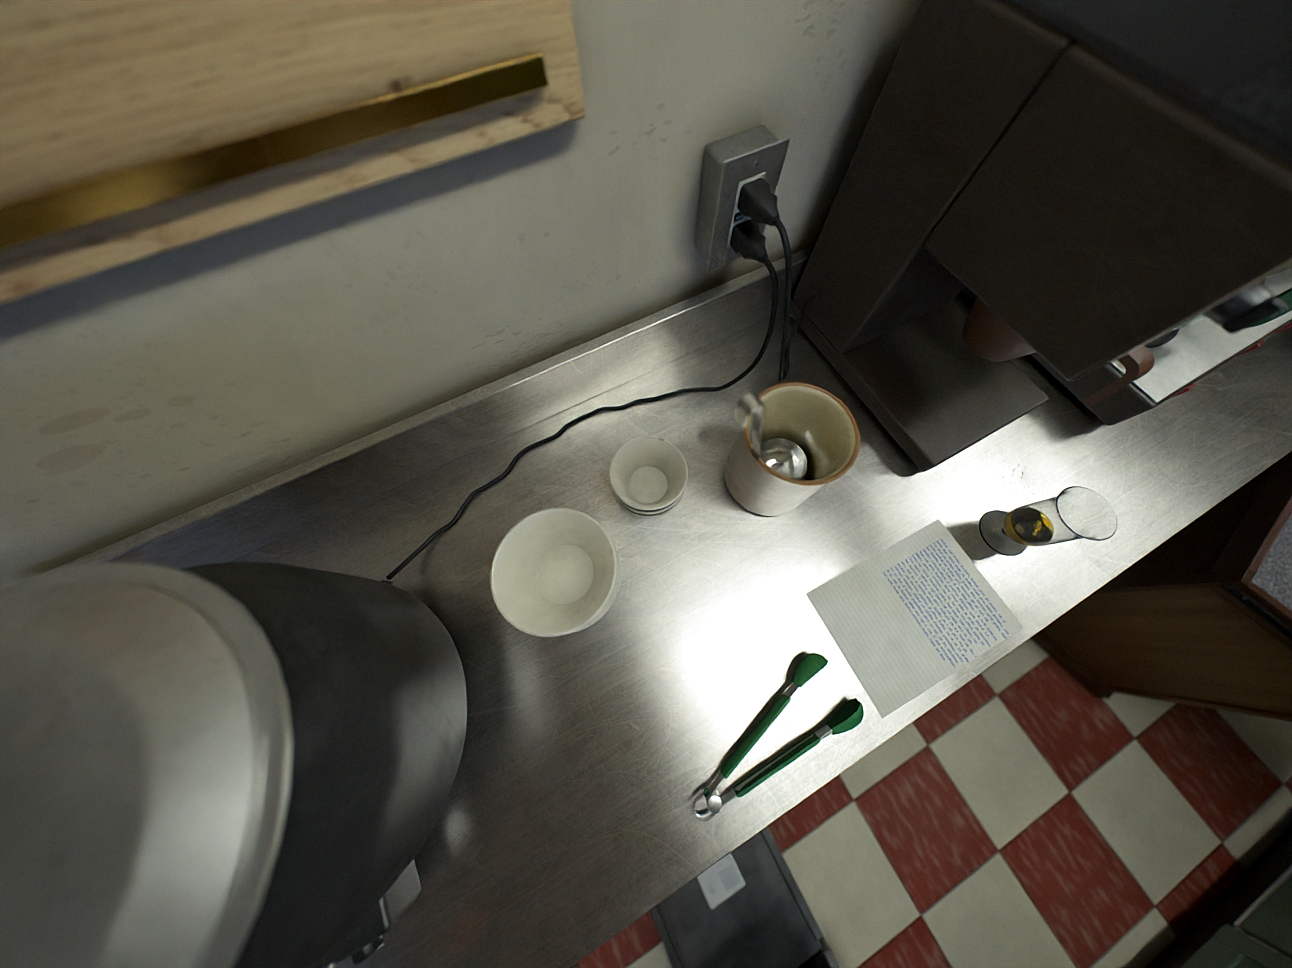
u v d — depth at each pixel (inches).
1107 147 11.14
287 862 8.83
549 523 17.95
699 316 23.15
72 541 17.06
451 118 10.74
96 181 8.51
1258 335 22.93
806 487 16.95
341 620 12.21
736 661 19.57
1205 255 10.49
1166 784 47.01
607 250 17.74
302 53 8.62
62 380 12.10
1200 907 43.04
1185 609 35.99
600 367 22.68
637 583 20.93
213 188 9.69
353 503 22.23
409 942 15.90
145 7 7.32
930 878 43.96
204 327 12.73
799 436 21.53
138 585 9.89
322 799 9.61
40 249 9.17
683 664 19.53
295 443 18.40
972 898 43.34
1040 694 50.43
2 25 6.83
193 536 18.42
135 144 8.57
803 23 13.71
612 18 11.18
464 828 17.22
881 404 23.12
